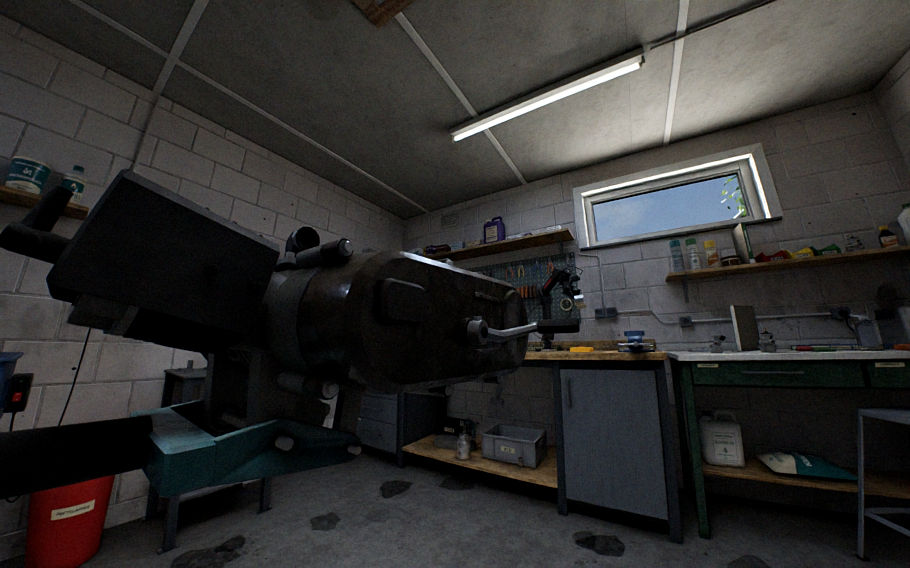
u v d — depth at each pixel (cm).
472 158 238.0
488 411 253.4
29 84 117.8
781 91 159.7
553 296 243.0
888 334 125.4
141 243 18.1
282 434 23.0
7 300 108.4
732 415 153.4
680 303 192.3
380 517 150.3
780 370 120.6
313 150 223.6
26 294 113.5
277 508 153.8
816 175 163.0
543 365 174.3
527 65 153.4
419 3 122.3
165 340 21.8
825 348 118.2
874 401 133.3
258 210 210.5
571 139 213.1
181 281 19.9
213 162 186.6
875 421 131.7
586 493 145.6
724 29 127.7
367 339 19.5
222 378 29.7
